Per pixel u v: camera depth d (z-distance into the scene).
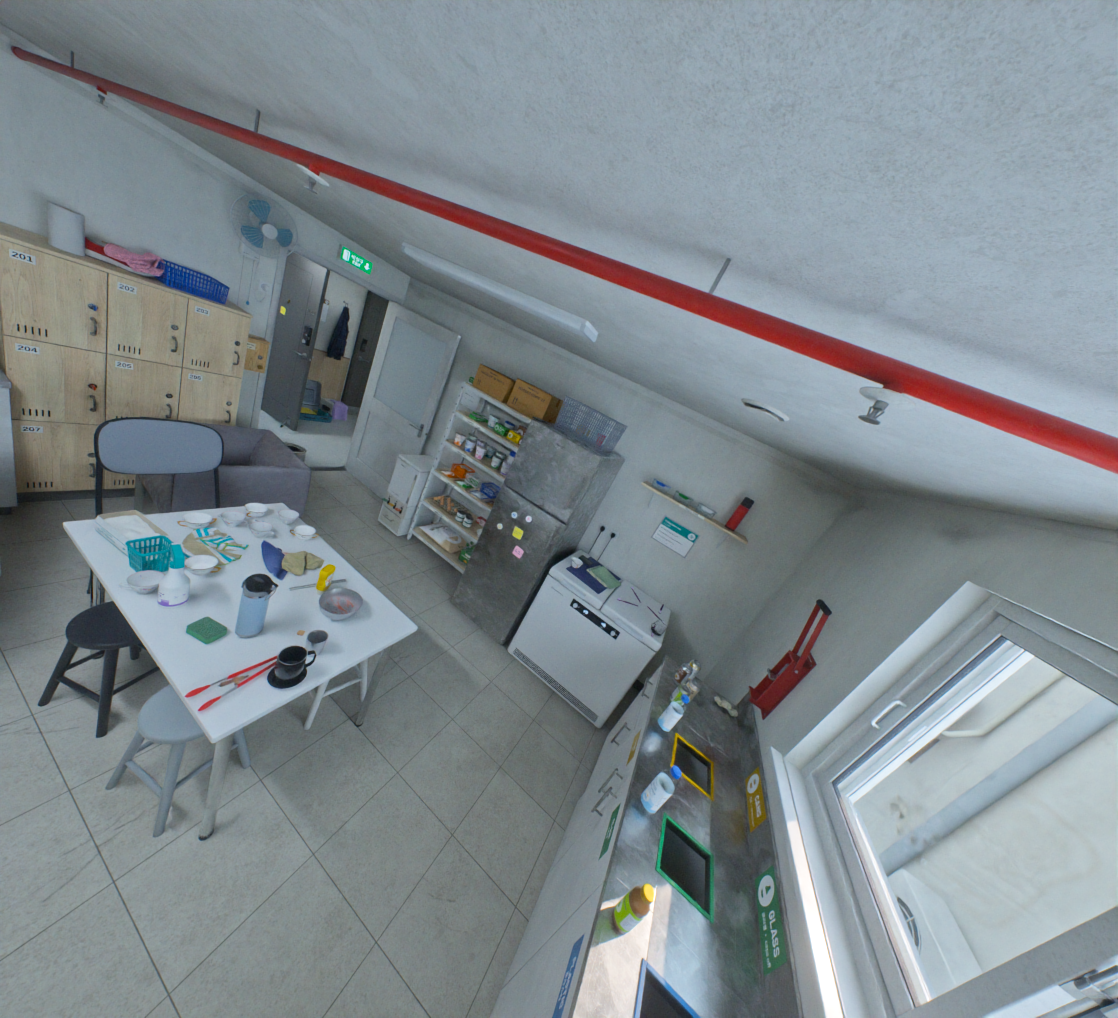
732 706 1.971
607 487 2.803
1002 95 0.221
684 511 2.721
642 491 2.840
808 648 1.562
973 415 0.442
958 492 1.170
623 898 0.903
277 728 1.667
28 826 1.139
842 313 0.526
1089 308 0.327
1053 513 0.911
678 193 0.451
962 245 0.329
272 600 1.438
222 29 0.624
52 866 1.097
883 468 1.374
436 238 1.362
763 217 0.419
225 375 2.491
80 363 1.944
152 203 2.076
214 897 1.180
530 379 3.139
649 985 0.988
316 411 5.230
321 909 1.258
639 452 2.811
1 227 1.663
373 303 5.283
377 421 3.861
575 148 0.466
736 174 0.378
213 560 1.431
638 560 2.925
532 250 0.663
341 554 2.894
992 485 0.936
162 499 2.049
